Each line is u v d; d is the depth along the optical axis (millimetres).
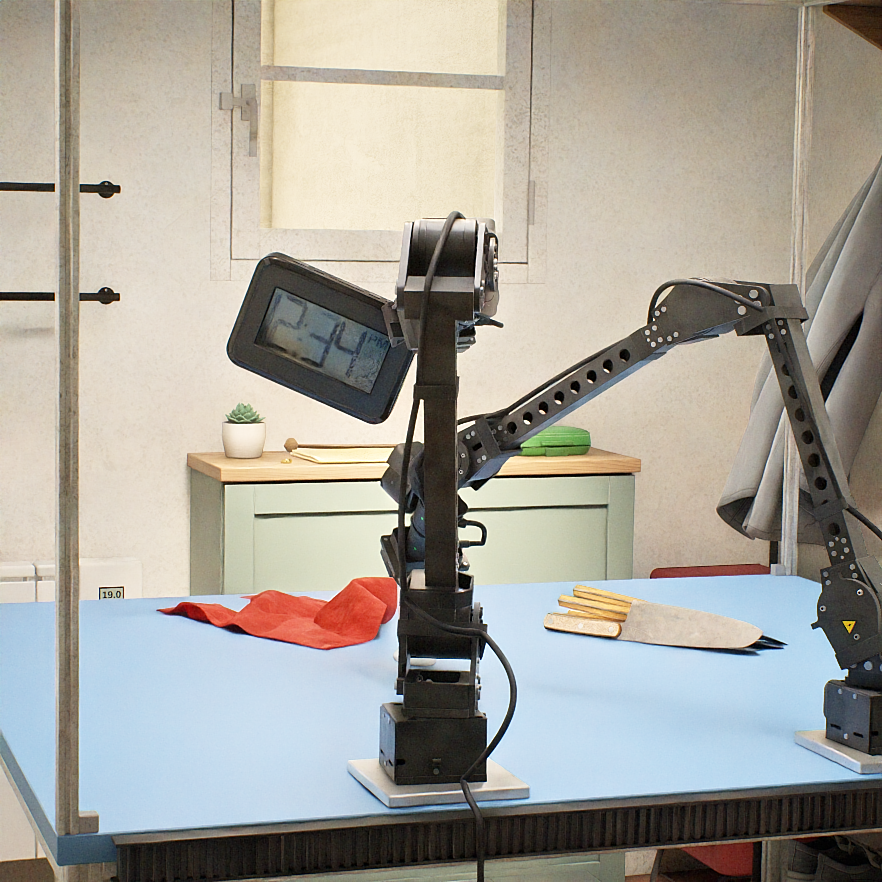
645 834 2191
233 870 2053
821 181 4487
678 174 4428
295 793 2195
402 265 2127
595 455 4192
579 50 4328
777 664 2905
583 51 4331
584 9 4324
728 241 4481
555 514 4103
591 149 4357
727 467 4529
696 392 4488
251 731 2463
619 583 3563
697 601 3399
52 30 3972
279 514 3918
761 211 4500
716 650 2997
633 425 4446
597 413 4416
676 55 4401
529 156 4319
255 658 2885
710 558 4535
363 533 3976
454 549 2203
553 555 4110
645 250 4419
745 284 2511
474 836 2132
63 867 2064
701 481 4511
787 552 3673
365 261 4272
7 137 3963
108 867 2055
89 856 2037
